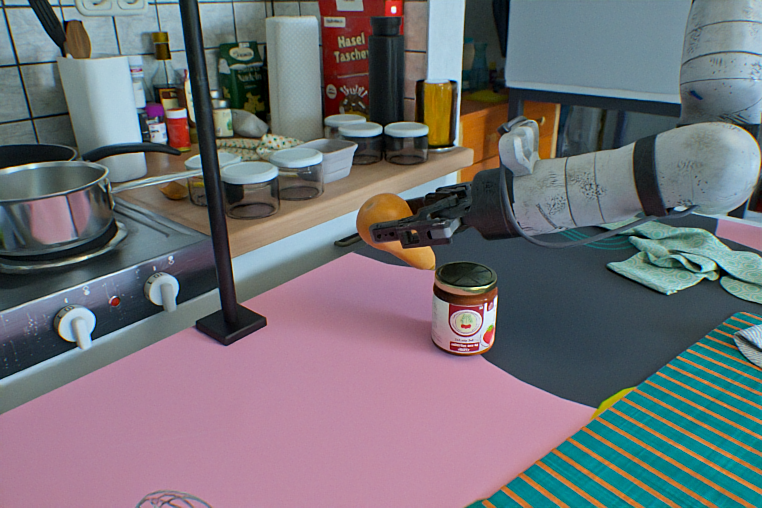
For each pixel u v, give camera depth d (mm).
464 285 593
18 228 667
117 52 1222
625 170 516
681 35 1640
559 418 538
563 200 545
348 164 1025
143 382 595
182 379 599
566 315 708
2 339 606
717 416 536
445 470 481
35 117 1137
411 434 521
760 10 484
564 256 865
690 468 478
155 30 1271
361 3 1197
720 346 640
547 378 594
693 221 989
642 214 1022
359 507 448
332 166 990
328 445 509
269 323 699
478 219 587
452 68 1297
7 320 605
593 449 499
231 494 461
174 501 455
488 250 888
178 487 468
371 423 535
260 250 864
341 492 461
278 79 1239
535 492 457
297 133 1276
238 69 1380
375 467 485
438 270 624
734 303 730
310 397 570
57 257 713
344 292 769
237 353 641
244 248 818
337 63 1295
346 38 1257
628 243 906
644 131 4017
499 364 617
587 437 513
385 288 778
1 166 968
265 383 591
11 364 620
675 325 684
